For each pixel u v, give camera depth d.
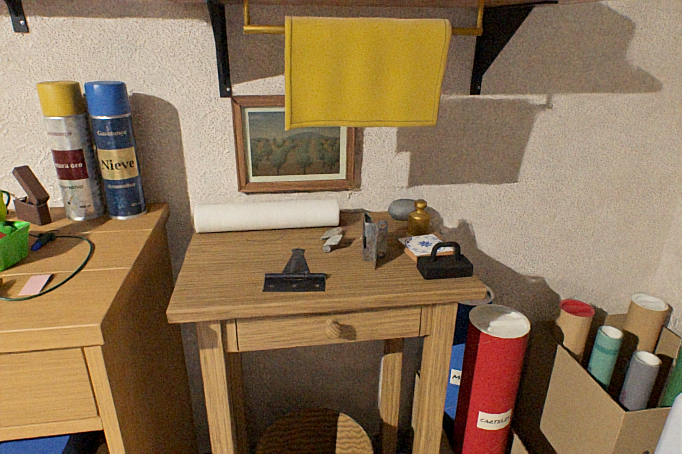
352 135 0.911
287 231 0.880
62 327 0.524
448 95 0.929
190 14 0.805
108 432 0.608
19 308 0.557
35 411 0.579
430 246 0.790
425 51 0.644
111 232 0.770
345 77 0.645
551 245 1.108
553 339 1.064
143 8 0.791
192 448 1.094
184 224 0.951
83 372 0.568
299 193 0.962
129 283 0.641
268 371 1.127
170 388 0.902
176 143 0.886
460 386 0.941
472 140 0.974
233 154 0.910
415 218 0.850
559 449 1.063
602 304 1.205
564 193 1.058
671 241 1.139
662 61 0.970
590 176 1.051
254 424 1.185
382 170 0.970
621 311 1.224
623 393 0.908
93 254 0.693
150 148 0.882
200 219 0.838
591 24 0.917
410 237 0.824
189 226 0.954
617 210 1.098
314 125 0.662
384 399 1.113
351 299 0.661
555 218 1.080
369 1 0.710
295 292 0.672
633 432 0.882
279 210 0.860
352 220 0.935
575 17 0.907
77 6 0.776
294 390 1.162
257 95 0.861
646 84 0.984
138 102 0.847
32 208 0.785
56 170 0.791
